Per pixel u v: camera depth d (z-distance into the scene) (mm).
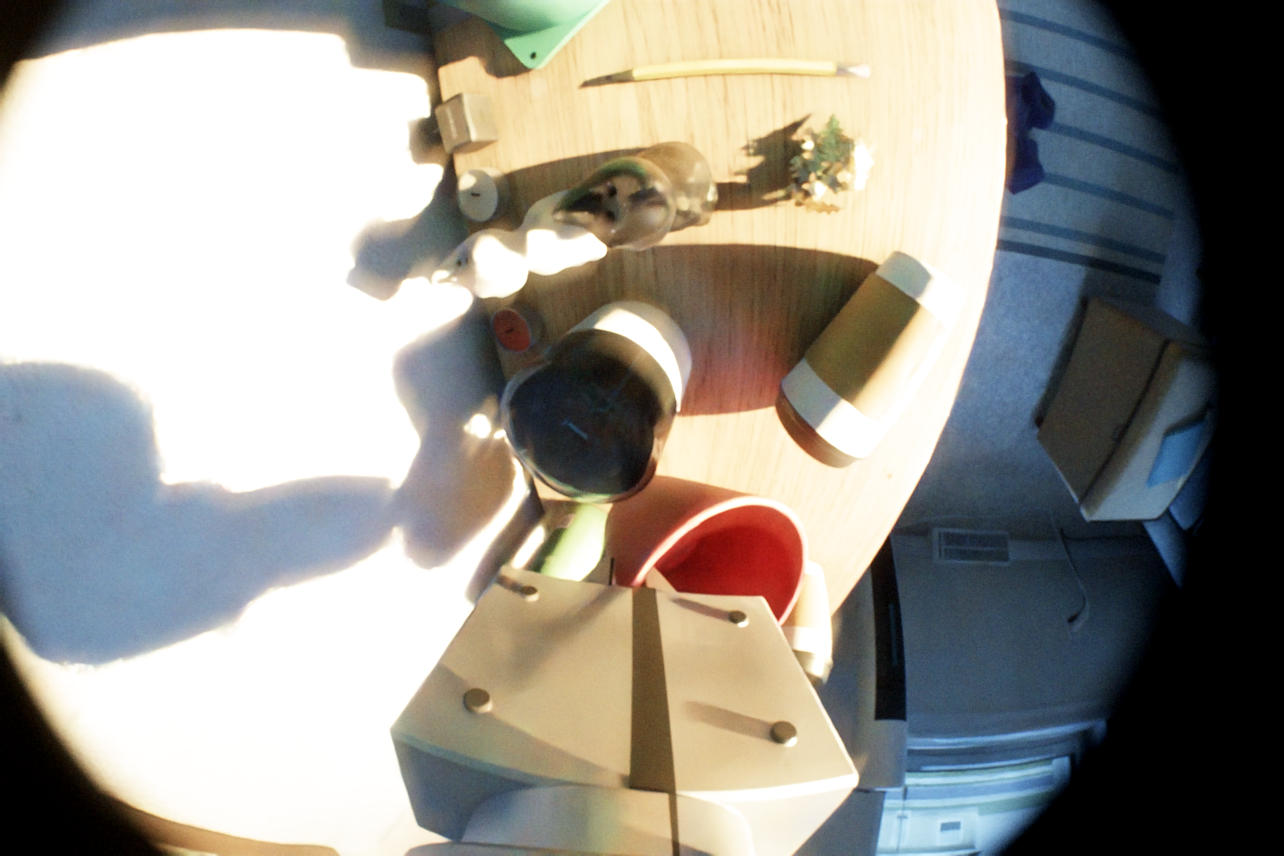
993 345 636
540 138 205
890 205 139
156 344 102
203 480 123
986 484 774
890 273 129
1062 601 475
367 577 216
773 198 167
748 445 246
